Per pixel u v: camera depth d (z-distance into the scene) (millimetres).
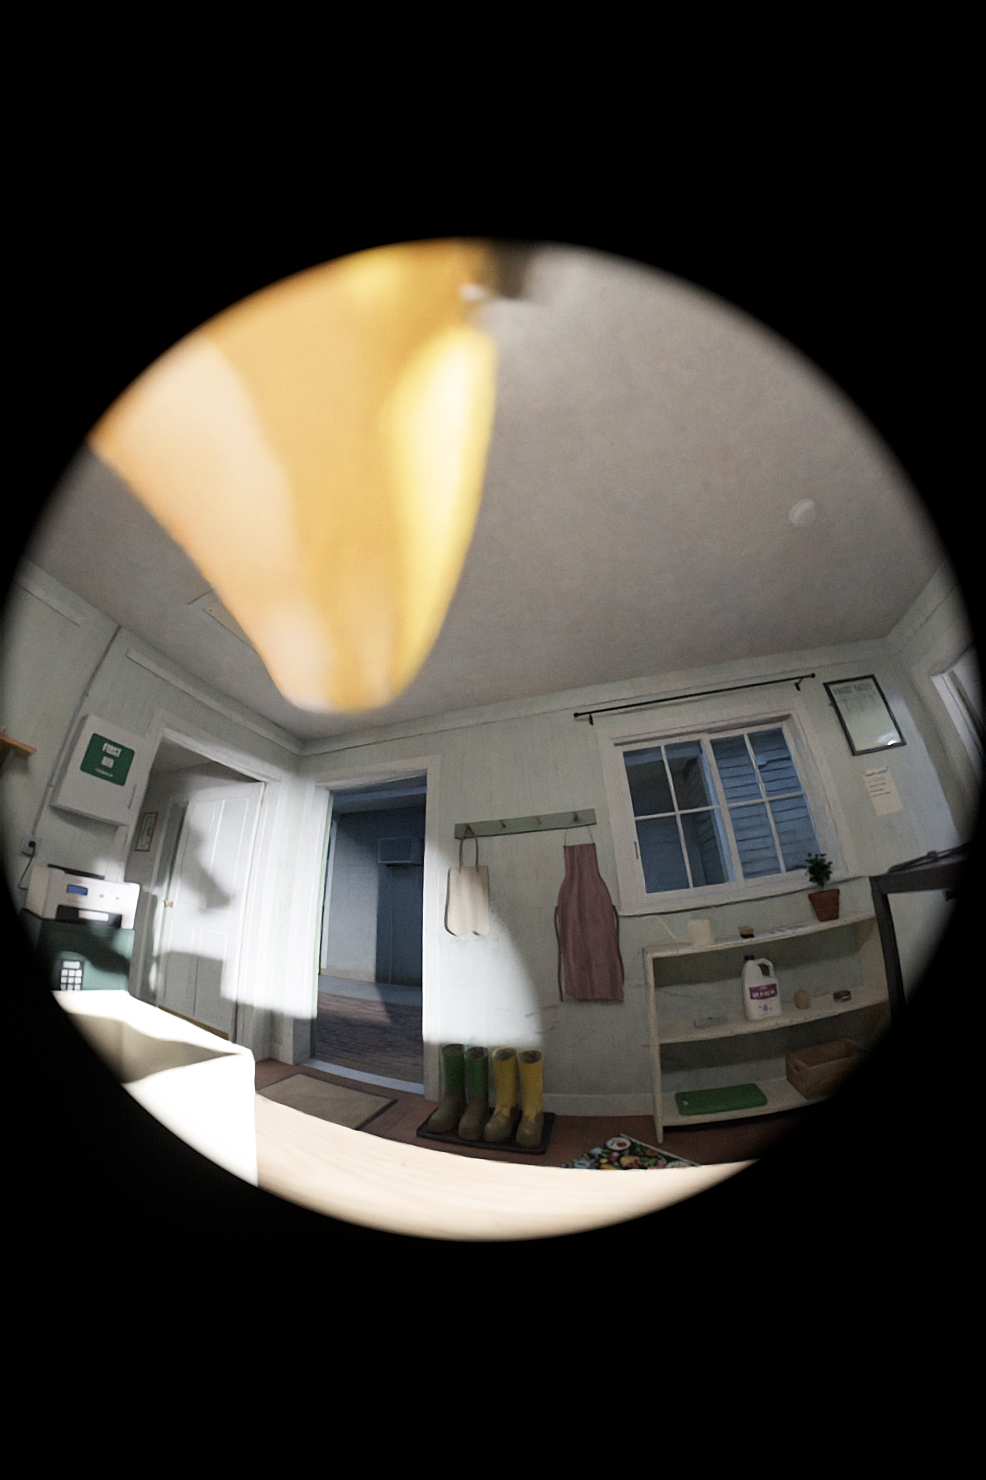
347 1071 1887
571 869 1891
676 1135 1085
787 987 1350
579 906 1800
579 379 852
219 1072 160
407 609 58
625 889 1808
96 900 1059
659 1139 1067
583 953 1700
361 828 5983
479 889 1986
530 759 2302
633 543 1400
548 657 2109
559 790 2161
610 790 2053
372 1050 2293
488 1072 1609
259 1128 261
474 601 1703
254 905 2289
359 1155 246
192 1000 2050
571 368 824
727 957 1514
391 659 74
